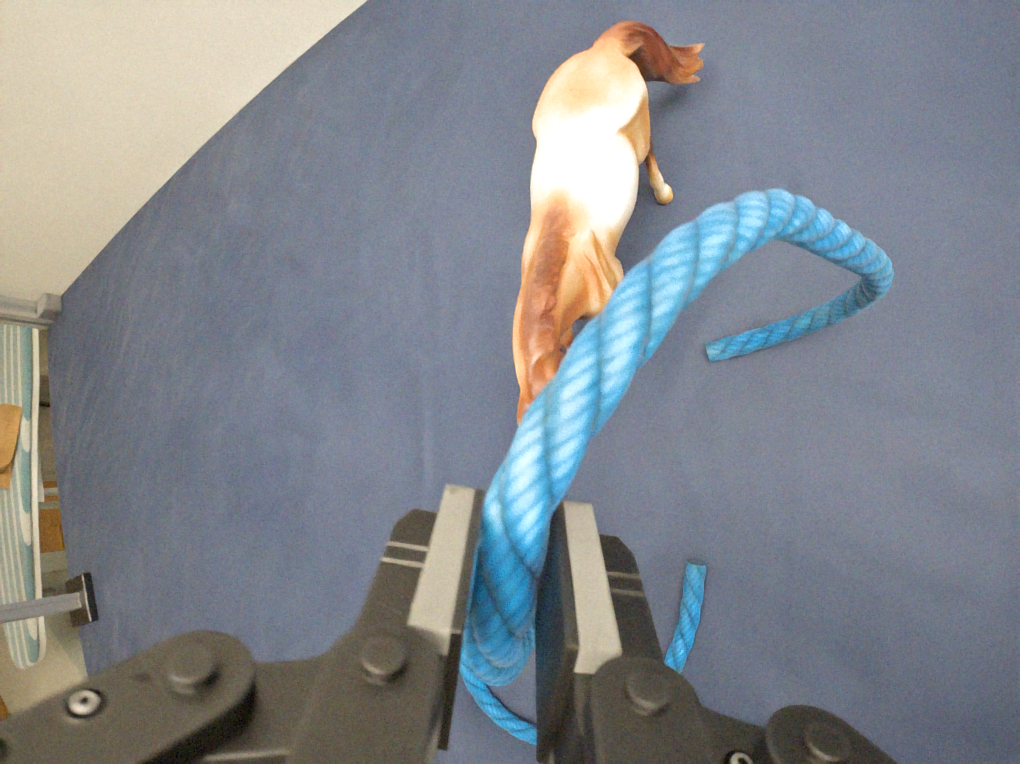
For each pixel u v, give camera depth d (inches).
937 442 10.01
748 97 12.46
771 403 11.60
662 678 2.18
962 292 10.03
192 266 21.78
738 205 4.12
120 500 22.69
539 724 2.82
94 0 14.82
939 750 9.14
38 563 29.83
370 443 16.39
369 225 17.40
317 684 2.00
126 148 21.05
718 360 11.99
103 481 23.58
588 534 3.35
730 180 12.49
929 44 10.59
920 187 10.56
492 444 14.55
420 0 17.72
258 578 18.04
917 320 10.41
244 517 18.64
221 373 20.03
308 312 18.21
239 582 18.47
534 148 14.98
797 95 11.93
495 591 3.51
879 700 9.84
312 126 19.33
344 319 17.42
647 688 2.12
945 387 10.04
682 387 12.52
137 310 23.54
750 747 2.13
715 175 12.66
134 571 21.72
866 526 10.45
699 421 12.26
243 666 2.01
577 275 8.80
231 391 19.64
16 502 30.00
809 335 11.39
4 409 31.57
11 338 32.88
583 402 3.29
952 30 10.36
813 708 2.13
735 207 4.08
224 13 17.34
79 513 24.54
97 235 25.04
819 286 11.38
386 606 2.74
